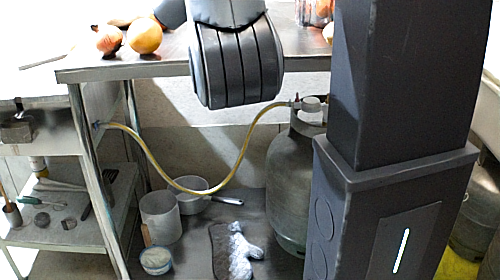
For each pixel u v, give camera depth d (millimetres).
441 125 485
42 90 1055
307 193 1209
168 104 1657
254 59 390
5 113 1052
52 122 1076
